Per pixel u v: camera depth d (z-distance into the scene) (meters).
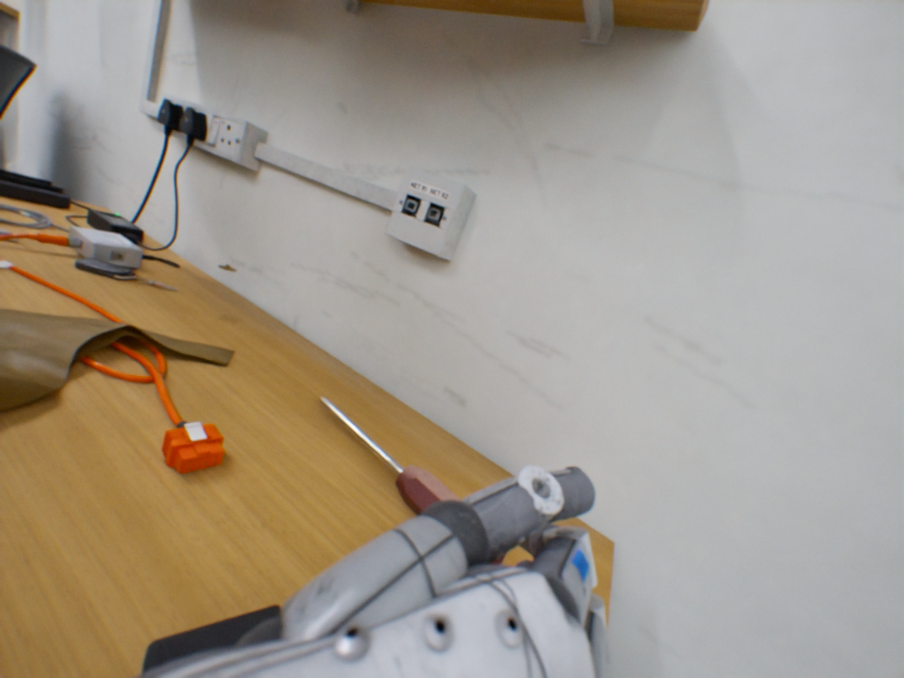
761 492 0.320
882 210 0.280
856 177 0.286
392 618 0.065
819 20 0.292
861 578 0.294
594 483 0.383
